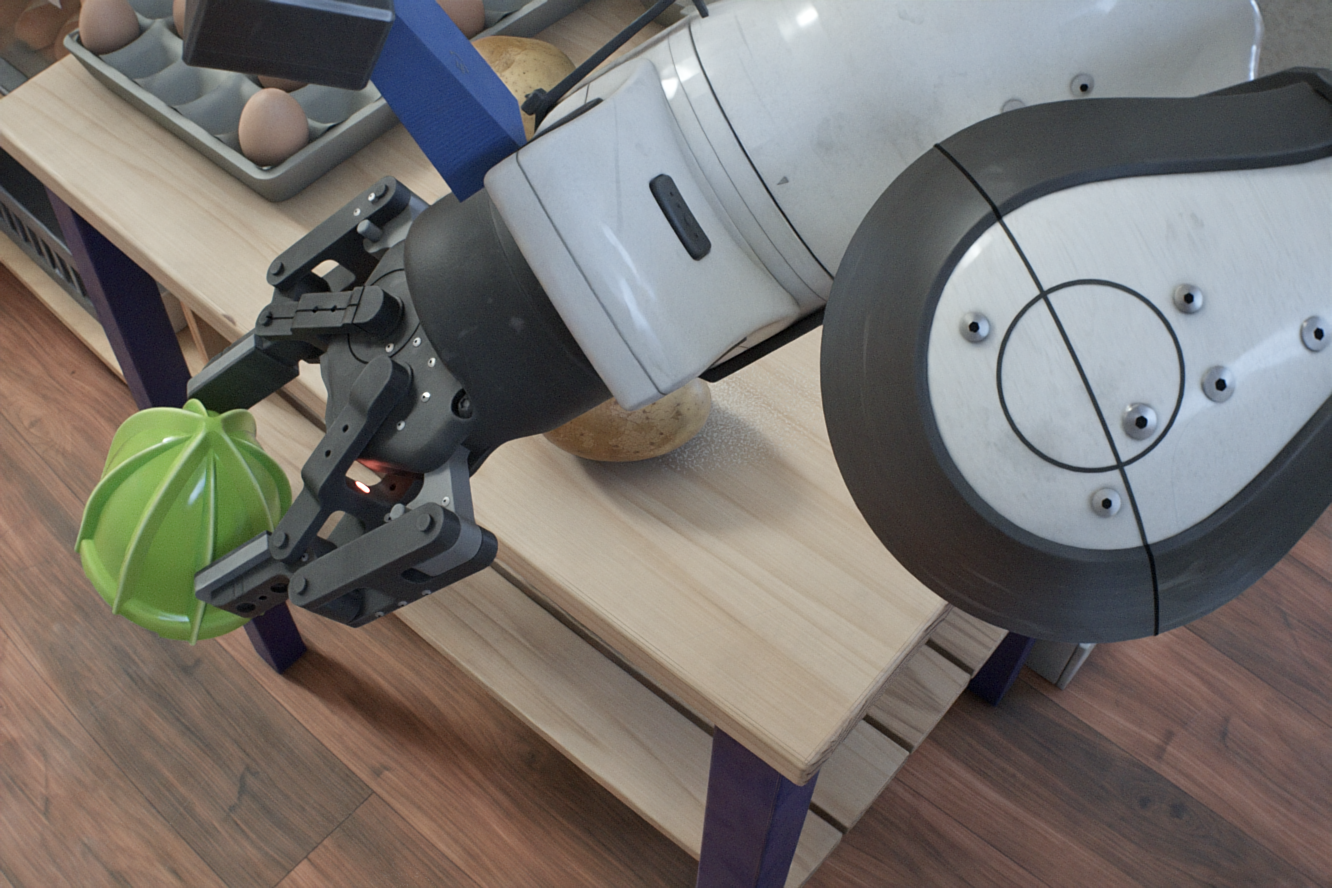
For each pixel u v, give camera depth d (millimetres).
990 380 215
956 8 291
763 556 621
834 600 607
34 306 1794
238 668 1461
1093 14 285
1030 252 213
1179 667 1476
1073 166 214
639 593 608
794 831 766
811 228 319
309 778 1384
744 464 652
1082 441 210
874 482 242
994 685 1415
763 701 577
